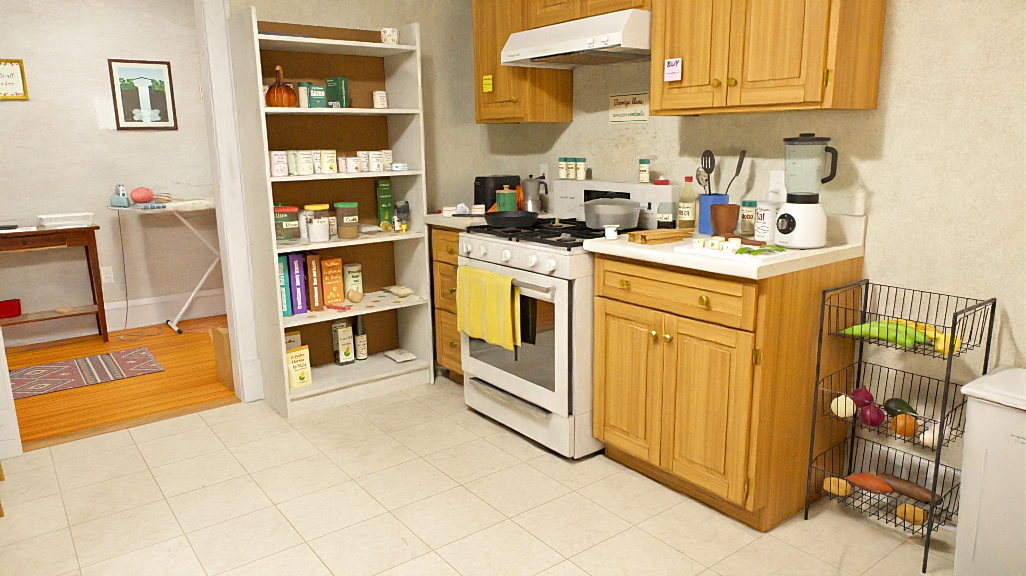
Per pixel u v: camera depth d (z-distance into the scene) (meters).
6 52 4.323
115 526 2.405
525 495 2.570
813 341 2.305
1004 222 2.074
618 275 2.560
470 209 4.192
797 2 2.166
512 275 2.876
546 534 2.316
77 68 4.557
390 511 2.474
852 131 2.394
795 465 2.364
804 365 2.295
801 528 2.328
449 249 3.414
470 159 4.135
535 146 3.757
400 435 3.108
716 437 2.294
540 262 2.729
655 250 2.357
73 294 4.746
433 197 4.023
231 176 3.311
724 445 2.272
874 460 2.482
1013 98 2.013
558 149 3.612
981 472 1.909
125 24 4.681
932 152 2.203
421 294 3.702
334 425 3.228
